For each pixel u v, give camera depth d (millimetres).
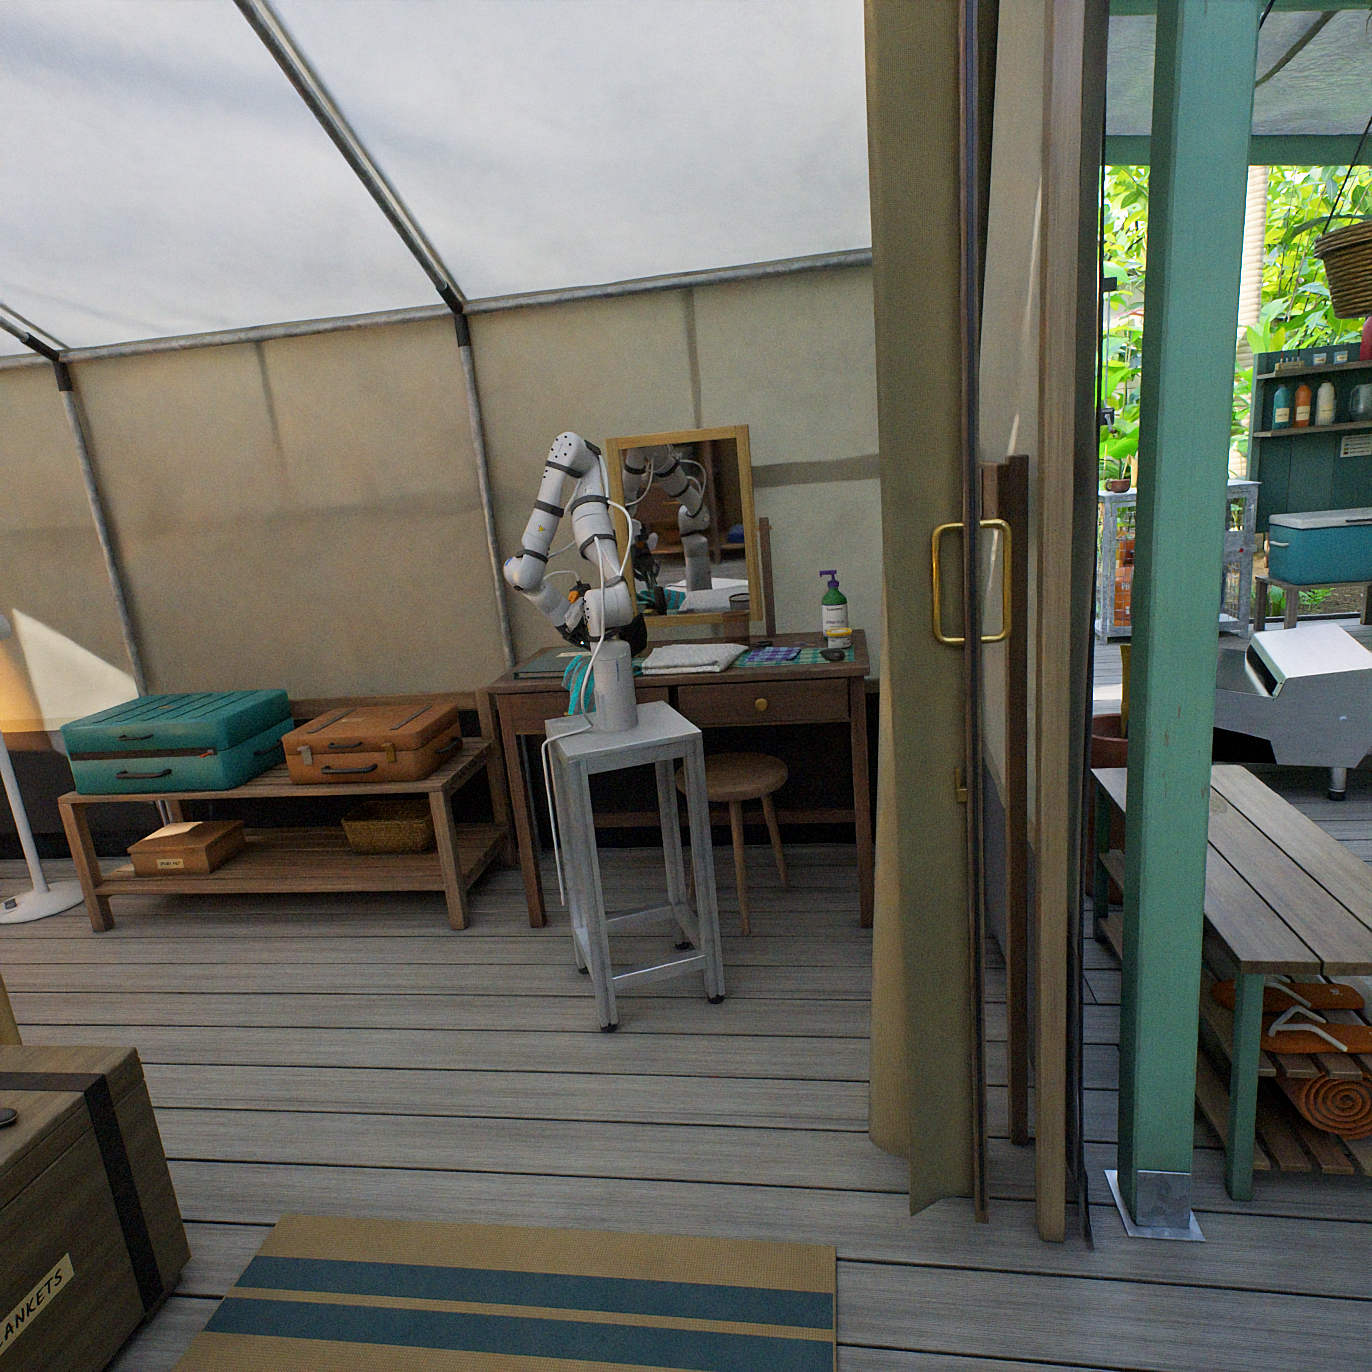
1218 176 1132
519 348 2777
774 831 2679
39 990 2615
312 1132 1929
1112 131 4991
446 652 3077
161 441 3044
